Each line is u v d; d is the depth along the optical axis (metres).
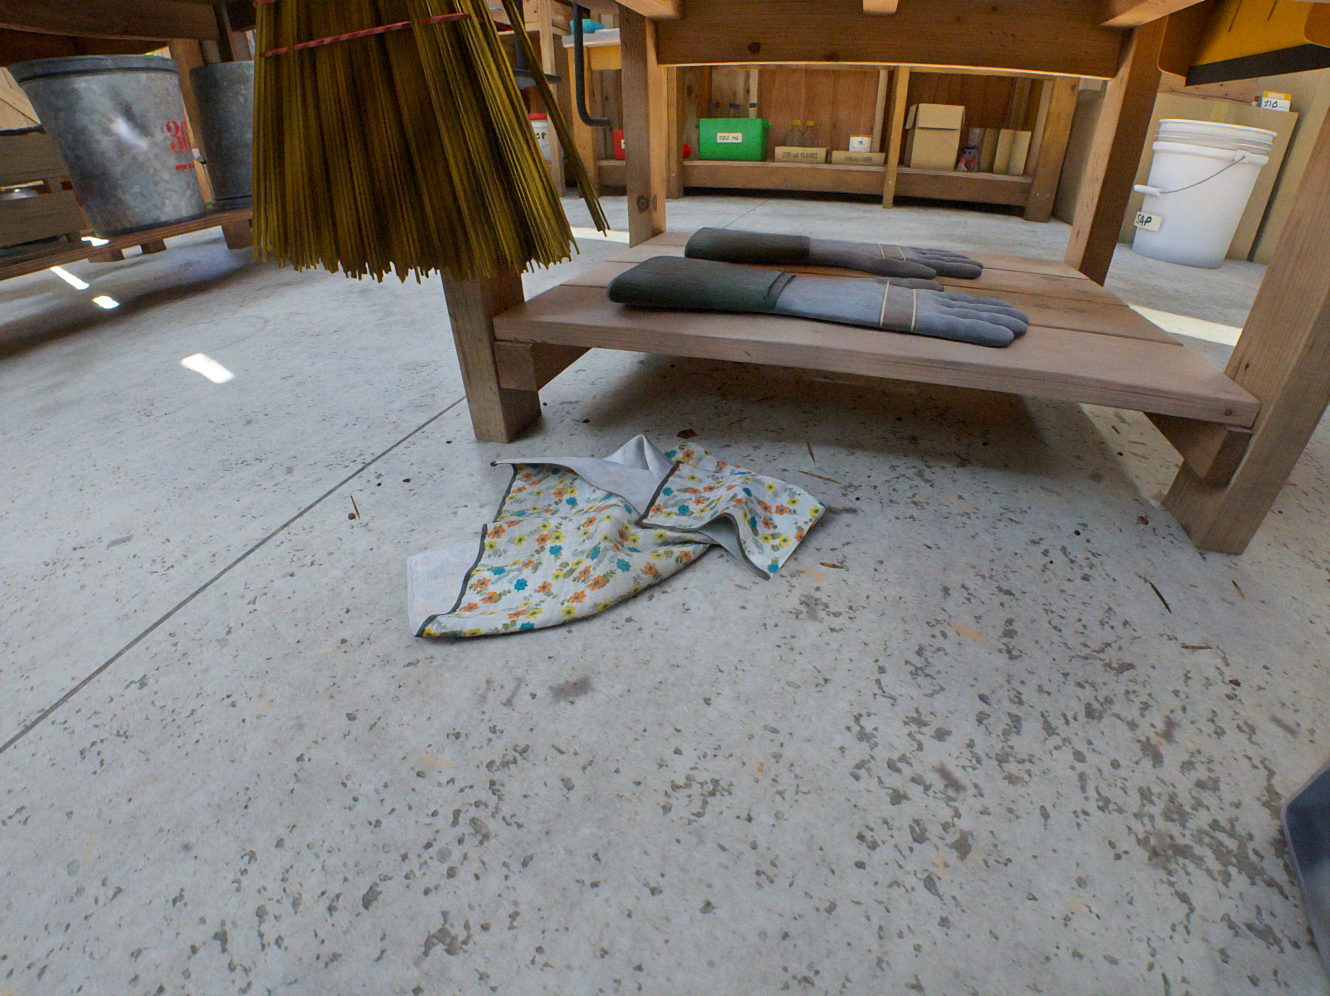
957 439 0.508
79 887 0.182
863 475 0.455
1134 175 0.574
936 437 0.511
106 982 0.158
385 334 0.788
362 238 0.394
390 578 0.350
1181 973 0.164
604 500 0.399
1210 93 1.397
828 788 0.236
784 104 2.630
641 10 0.596
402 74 0.295
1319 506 0.411
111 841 0.199
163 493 0.433
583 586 0.328
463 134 0.315
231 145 1.163
